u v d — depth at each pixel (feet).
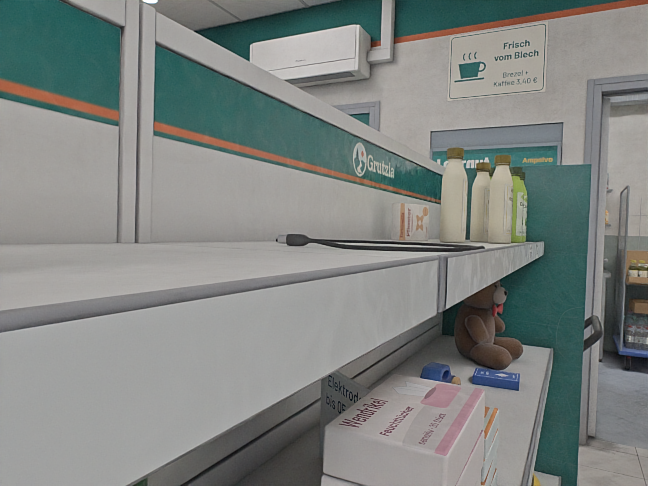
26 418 0.250
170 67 1.561
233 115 1.855
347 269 0.610
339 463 1.245
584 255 4.371
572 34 9.335
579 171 4.382
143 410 0.318
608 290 17.035
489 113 10.057
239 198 1.912
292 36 11.411
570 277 4.426
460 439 1.248
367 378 3.207
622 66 8.961
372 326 0.680
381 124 11.158
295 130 2.264
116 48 1.378
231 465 1.935
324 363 0.551
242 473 2.003
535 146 9.604
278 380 0.465
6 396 0.240
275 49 11.635
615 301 16.782
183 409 0.352
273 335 0.454
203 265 0.698
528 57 9.694
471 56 10.206
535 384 3.390
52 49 1.212
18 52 1.139
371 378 3.273
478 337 3.699
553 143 9.450
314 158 2.438
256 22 12.735
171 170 1.586
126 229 1.420
